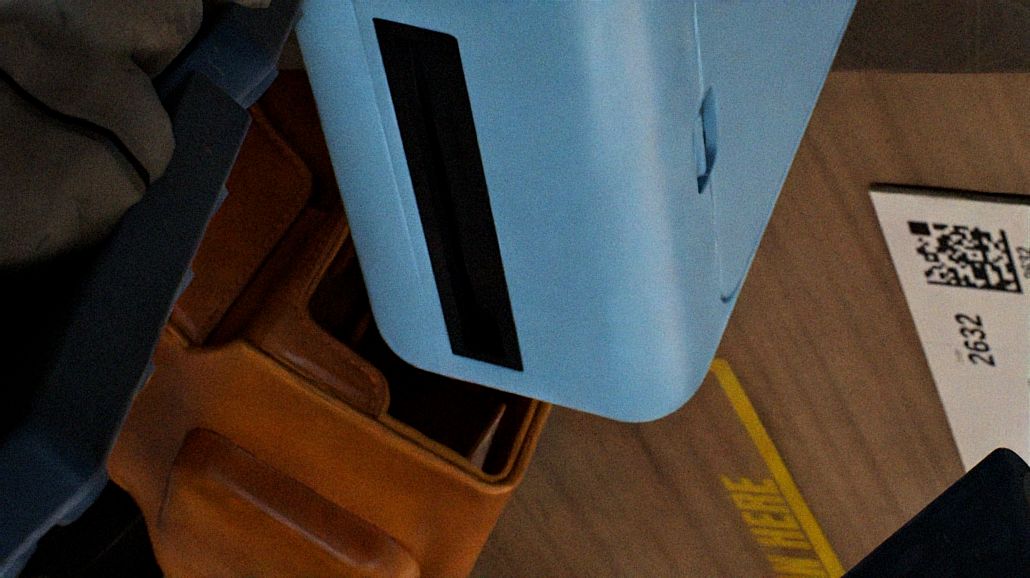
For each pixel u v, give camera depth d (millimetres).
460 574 552
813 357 619
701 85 289
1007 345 586
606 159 278
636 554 726
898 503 658
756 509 683
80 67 117
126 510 736
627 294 297
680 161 288
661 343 306
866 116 542
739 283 328
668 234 293
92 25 118
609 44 264
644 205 286
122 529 732
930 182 552
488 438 703
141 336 103
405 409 654
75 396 97
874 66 455
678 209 292
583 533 727
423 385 658
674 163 286
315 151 571
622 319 301
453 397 659
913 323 595
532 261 297
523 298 303
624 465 689
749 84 309
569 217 287
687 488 688
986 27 437
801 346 617
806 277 595
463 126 281
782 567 703
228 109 123
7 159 107
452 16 266
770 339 619
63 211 105
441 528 534
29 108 111
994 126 531
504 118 277
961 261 567
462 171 295
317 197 566
